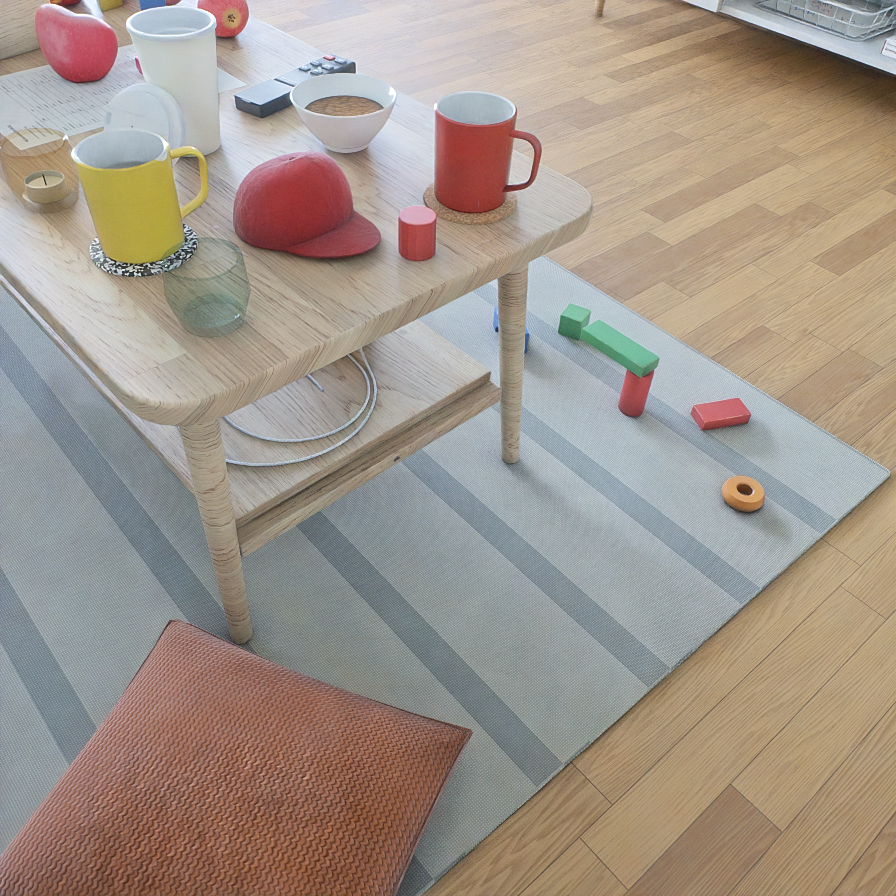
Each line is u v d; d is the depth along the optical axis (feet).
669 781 2.947
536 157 2.727
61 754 2.903
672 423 4.208
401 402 3.470
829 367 4.609
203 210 2.854
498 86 7.083
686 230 5.564
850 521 3.829
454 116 2.860
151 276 2.572
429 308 2.611
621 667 3.230
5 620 3.265
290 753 2.530
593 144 6.394
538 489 3.859
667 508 3.809
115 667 3.144
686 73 7.449
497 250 2.752
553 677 3.188
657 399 4.331
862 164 6.344
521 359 3.537
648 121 6.720
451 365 3.650
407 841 2.546
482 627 3.330
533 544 3.633
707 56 7.754
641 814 2.862
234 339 2.374
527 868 2.726
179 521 3.644
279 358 2.323
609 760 2.992
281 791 2.444
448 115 2.840
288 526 3.120
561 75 7.302
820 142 6.580
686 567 3.579
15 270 2.566
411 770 2.624
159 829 2.361
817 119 6.880
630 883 2.706
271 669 2.810
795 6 6.913
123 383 2.226
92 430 4.010
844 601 3.516
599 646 3.291
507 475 3.913
